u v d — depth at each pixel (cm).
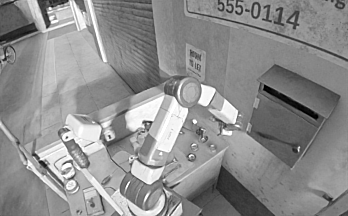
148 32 179.4
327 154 62.2
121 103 126.9
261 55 74.0
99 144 116.8
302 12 50.9
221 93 109.1
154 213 58.4
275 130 69.5
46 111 296.4
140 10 173.2
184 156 116.7
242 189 131.3
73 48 580.6
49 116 284.0
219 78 105.0
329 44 47.8
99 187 47.8
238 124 72.8
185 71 133.8
